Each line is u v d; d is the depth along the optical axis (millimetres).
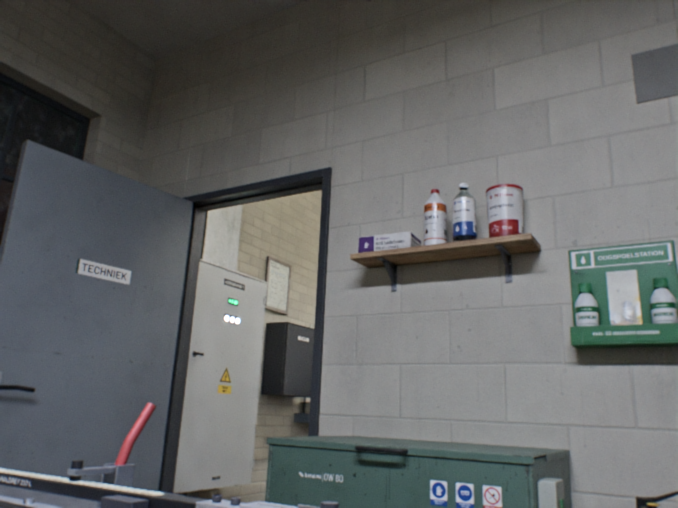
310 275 4827
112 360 2534
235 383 3518
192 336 3246
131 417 2568
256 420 4024
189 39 3355
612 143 2008
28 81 2853
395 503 1521
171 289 2830
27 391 2183
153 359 2697
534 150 2147
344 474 1616
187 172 3124
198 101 3236
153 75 3519
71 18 3052
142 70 3446
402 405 2148
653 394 1748
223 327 3477
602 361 1843
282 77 2940
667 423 1711
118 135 3240
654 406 1739
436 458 1497
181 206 2949
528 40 2280
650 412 1740
